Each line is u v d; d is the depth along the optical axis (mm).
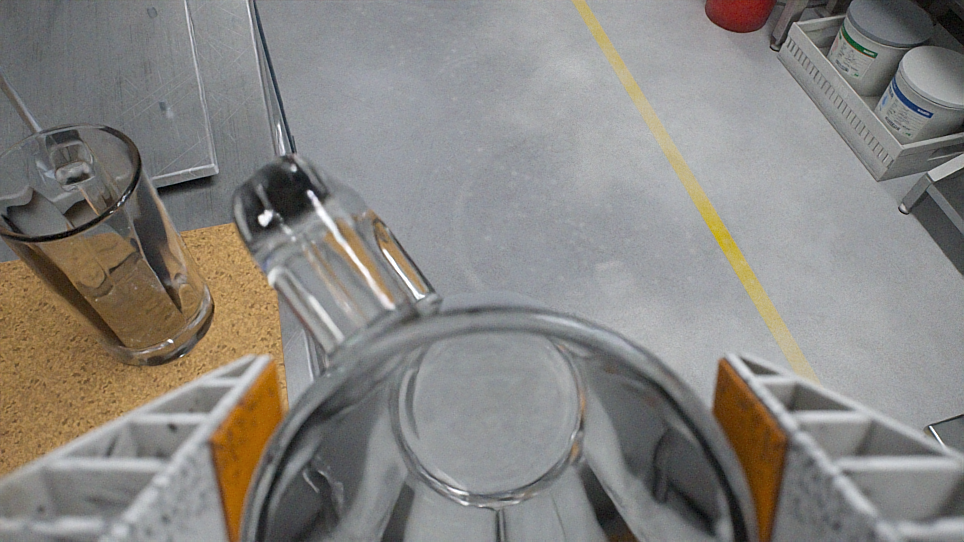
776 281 1515
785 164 1715
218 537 103
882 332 1449
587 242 1561
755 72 1910
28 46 621
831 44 1962
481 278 1498
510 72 1878
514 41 1954
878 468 88
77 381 453
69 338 471
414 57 1902
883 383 1382
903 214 1635
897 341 1438
